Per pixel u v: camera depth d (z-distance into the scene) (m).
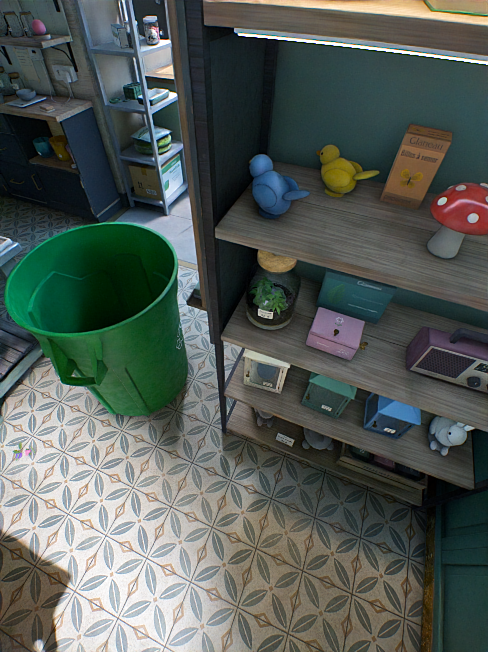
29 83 2.214
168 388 1.516
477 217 0.464
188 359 1.810
